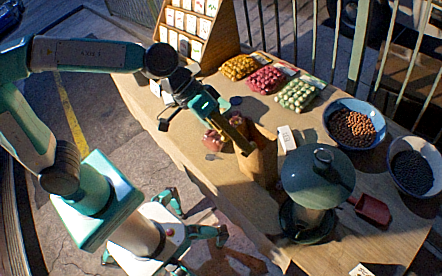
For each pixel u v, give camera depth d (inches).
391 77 53.74
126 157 75.61
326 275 21.30
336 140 27.56
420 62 55.73
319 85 37.58
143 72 19.23
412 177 24.28
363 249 21.97
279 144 32.34
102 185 26.93
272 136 24.15
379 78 38.19
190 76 20.19
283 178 18.32
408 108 60.10
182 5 48.29
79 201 23.91
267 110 36.44
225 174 30.99
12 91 15.73
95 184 26.03
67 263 55.21
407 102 61.49
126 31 140.87
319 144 19.54
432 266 38.90
